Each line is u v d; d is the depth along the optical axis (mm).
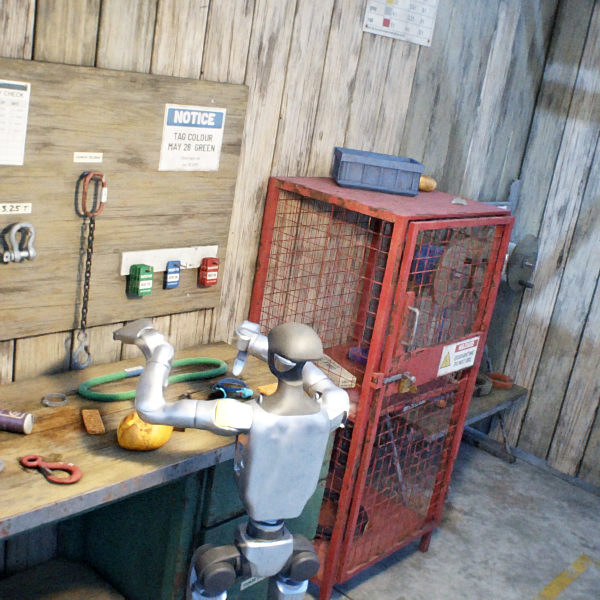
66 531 2541
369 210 2476
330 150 2970
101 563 2514
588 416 4060
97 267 2313
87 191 2147
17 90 1955
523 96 3933
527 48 3813
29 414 1962
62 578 2462
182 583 2198
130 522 2371
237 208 2709
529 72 3901
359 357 3167
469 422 3723
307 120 2825
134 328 1977
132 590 2411
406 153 3341
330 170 3008
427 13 3134
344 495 2688
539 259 4143
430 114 3380
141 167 2315
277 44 2600
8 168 2006
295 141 2814
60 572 2487
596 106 3841
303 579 2031
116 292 2395
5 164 1997
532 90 3982
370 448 2645
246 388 2450
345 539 2754
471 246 3683
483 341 3028
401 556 3277
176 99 2328
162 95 2287
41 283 2189
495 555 3391
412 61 3168
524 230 4180
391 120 3191
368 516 3276
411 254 2446
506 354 4340
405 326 2554
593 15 3793
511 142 3990
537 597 3139
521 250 3877
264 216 2786
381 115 3132
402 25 3042
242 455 1848
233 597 2358
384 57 3030
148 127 2287
